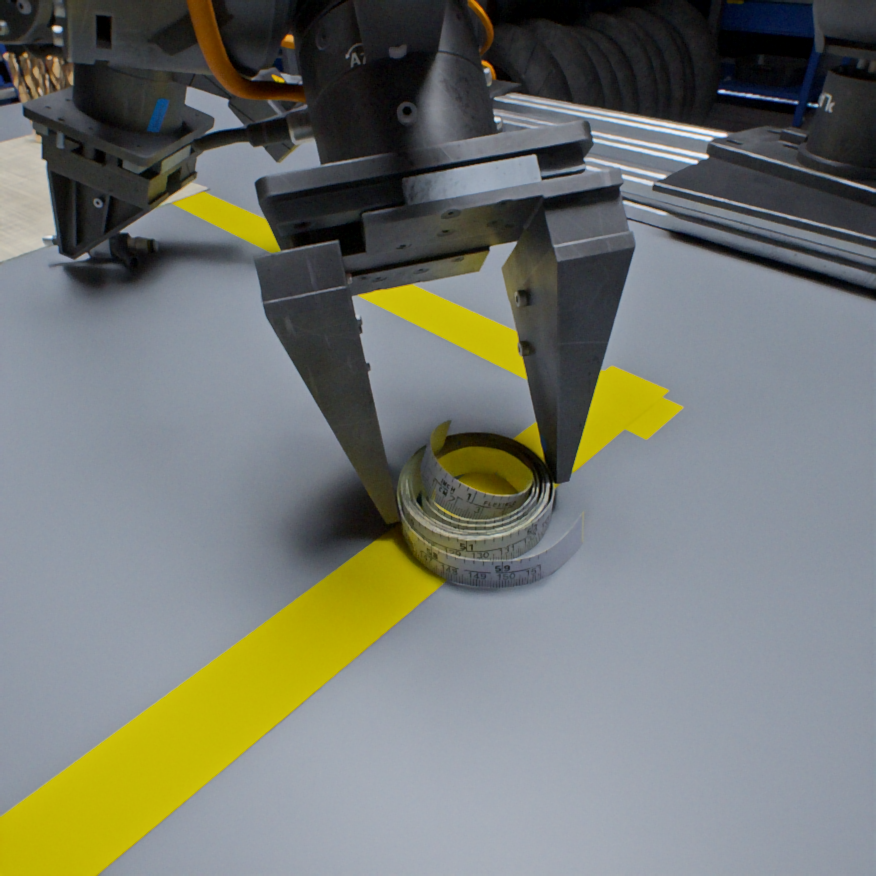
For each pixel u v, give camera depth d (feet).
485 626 0.696
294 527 0.817
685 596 0.717
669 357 1.090
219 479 0.891
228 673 0.661
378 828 0.544
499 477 0.874
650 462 0.889
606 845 0.528
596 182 0.619
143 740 0.608
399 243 0.664
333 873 0.519
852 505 0.814
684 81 7.968
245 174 1.943
